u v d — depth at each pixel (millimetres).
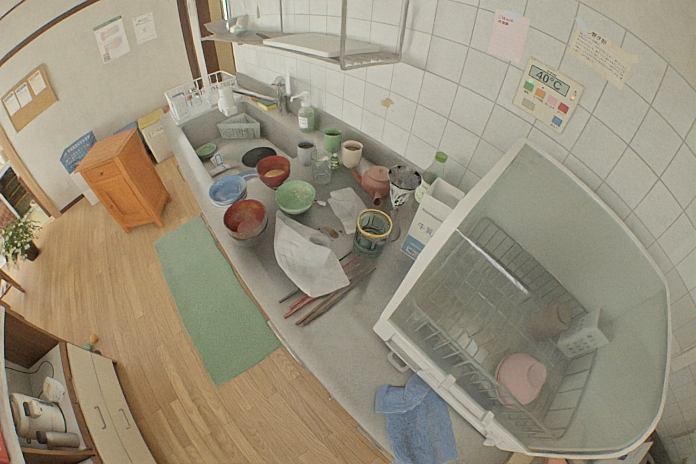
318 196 750
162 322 1224
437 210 469
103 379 765
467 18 346
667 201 159
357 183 791
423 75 527
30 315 982
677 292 147
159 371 1037
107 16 988
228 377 1069
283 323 512
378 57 505
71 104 1259
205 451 802
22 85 667
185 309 1284
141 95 1819
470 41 379
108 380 801
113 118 1728
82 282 1297
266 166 778
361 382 438
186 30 1671
